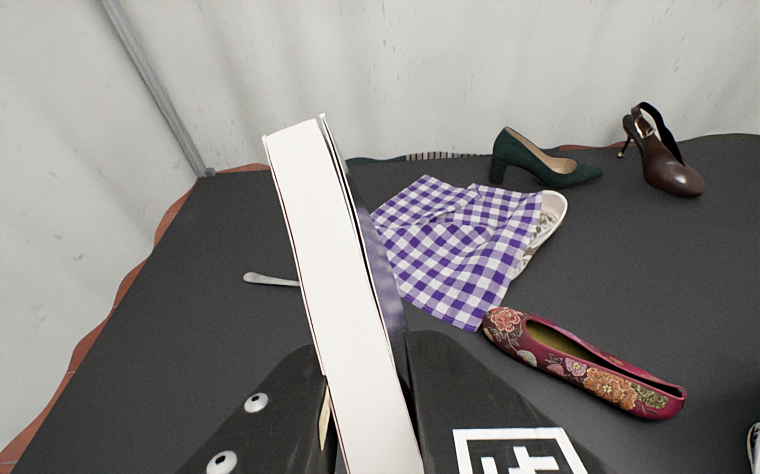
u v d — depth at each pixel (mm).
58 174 505
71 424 449
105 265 592
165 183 759
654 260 576
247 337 524
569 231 638
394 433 91
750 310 499
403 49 691
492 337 475
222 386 472
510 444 68
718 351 460
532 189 735
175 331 540
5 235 430
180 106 749
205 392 467
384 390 94
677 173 675
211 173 850
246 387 468
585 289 544
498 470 63
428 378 90
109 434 437
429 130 828
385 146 835
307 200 111
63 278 500
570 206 687
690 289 531
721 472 367
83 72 569
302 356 107
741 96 771
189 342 525
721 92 751
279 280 586
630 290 537
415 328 515
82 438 436
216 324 545
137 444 426
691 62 700
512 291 551
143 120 687
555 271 574
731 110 795
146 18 633
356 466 90
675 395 397
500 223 664
